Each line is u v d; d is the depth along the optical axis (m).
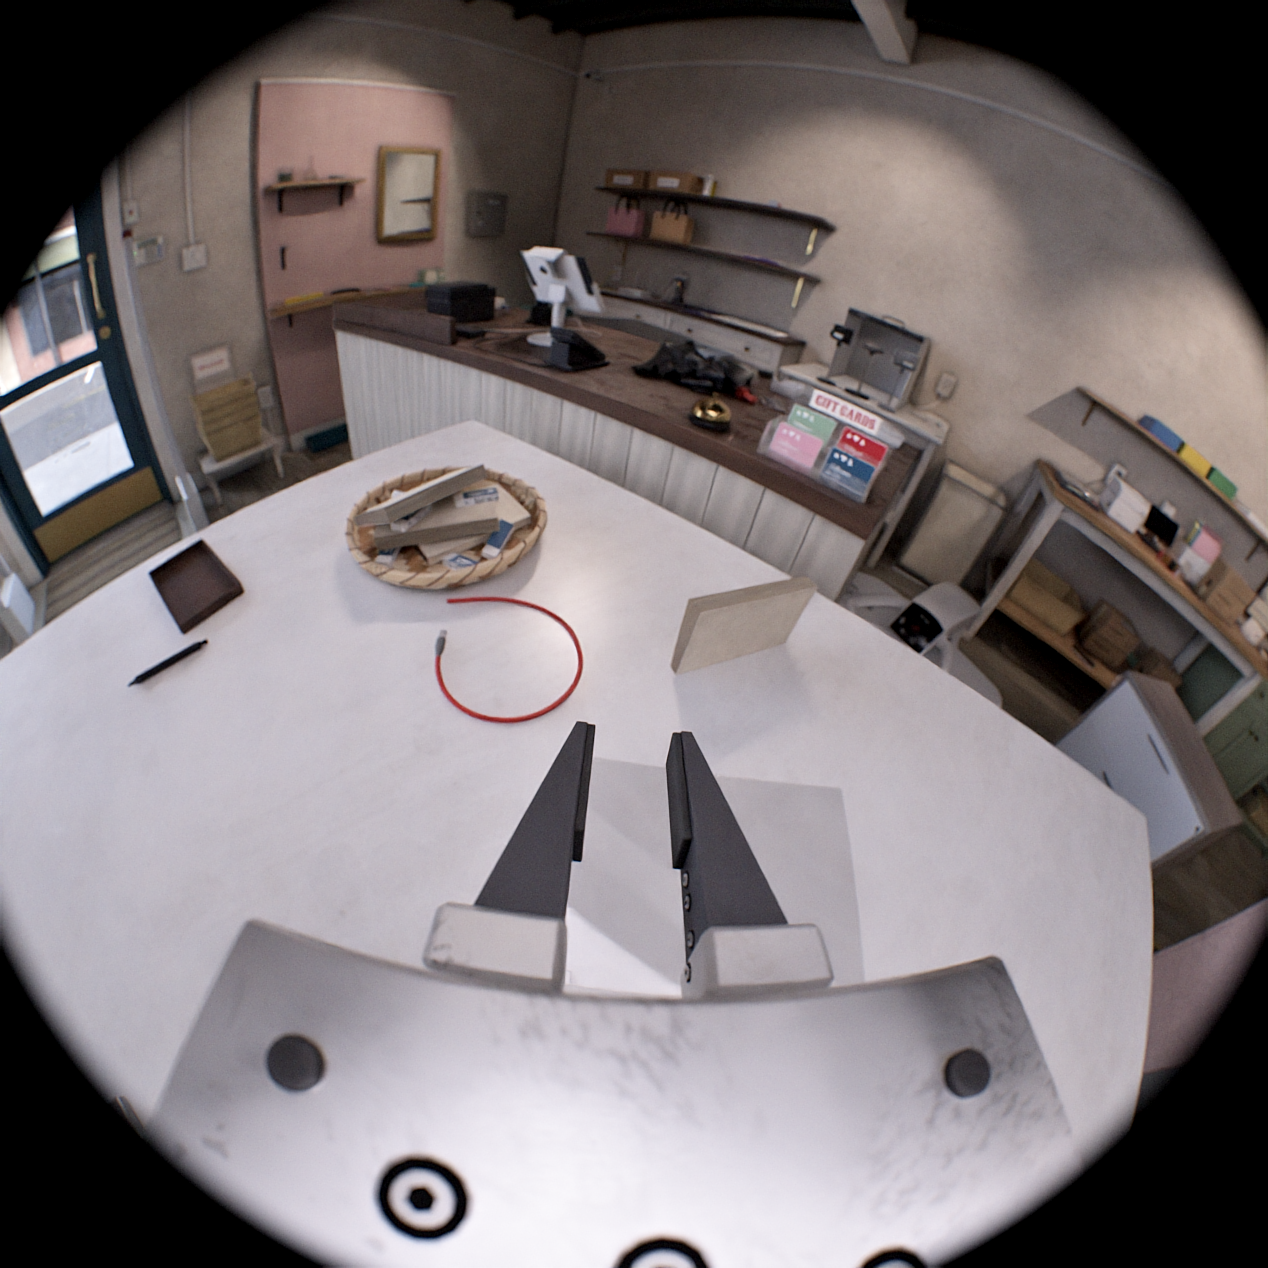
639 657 0.568
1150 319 1.115
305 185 1.390
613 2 1.249
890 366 2.165
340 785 0.389
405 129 1.570
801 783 0.475
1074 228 1.138
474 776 0.426
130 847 0.275
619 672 0.547
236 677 0.440
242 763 0.375
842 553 0.766
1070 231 1.161
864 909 0.379
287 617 0.517
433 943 0.055
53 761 0.288
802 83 1.425
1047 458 1.863
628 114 2.028
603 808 0.426
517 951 0.056
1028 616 1.887
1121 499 1.395
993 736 0.561
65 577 1.360
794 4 0.953
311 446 2.377
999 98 0.930
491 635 0.555
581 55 1.823
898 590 2.266
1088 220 1.063
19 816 0.228
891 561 2.470
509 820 0.402
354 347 1.389
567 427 1.003
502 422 1.123
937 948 0.350
